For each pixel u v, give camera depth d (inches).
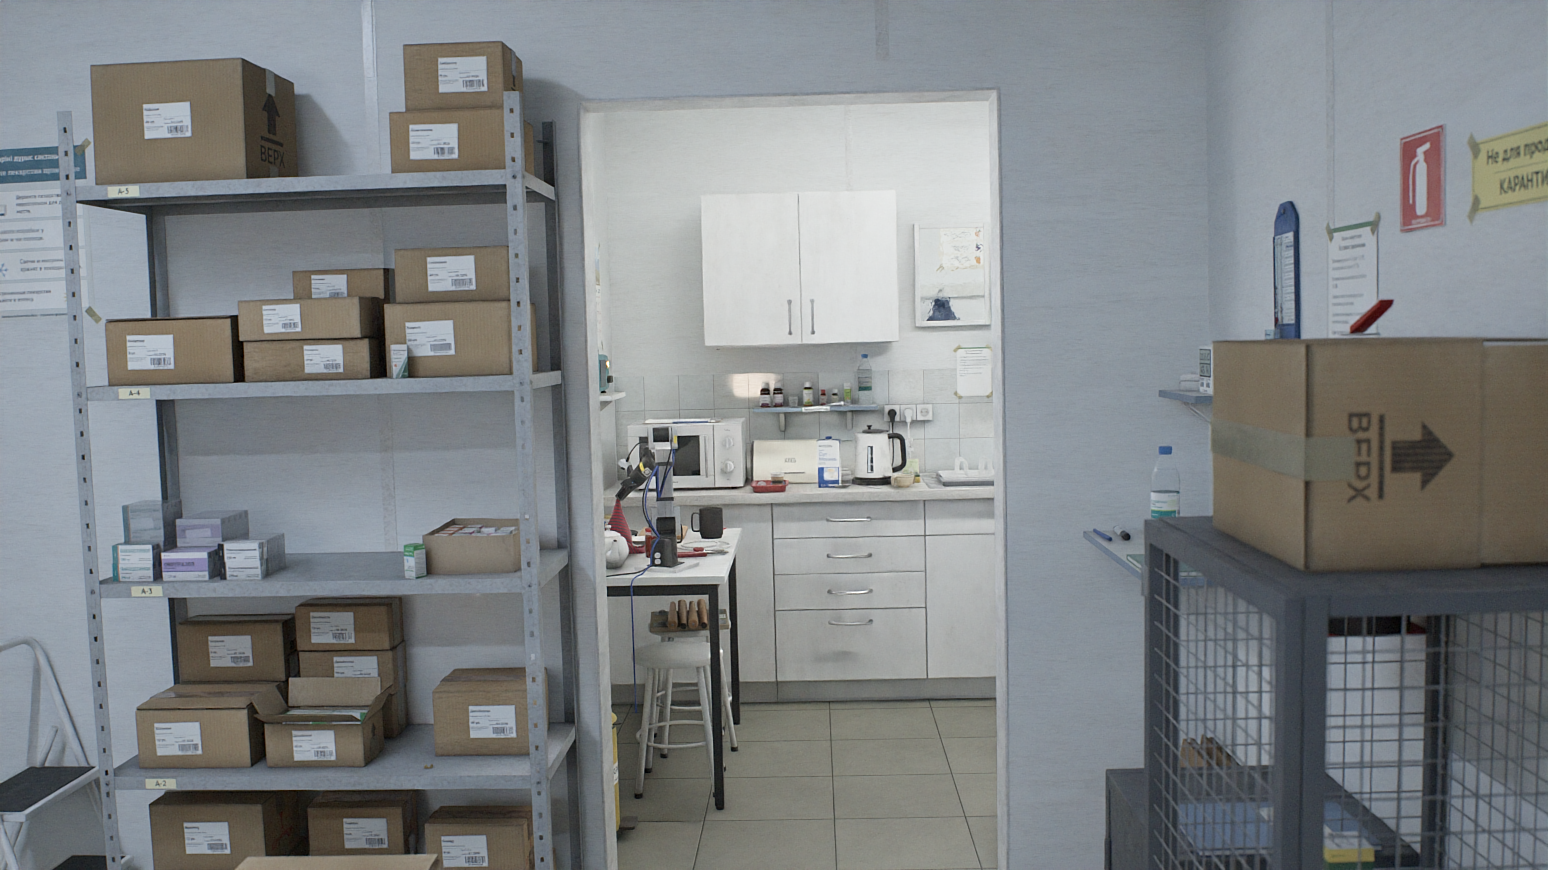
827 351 228.08
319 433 127.11
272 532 127.97
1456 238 75.09
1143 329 124.23
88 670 129.56
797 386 228.58
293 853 124.15
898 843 151.93
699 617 187.31
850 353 227.92
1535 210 66.51
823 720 201.52
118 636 129.21
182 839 118.03
